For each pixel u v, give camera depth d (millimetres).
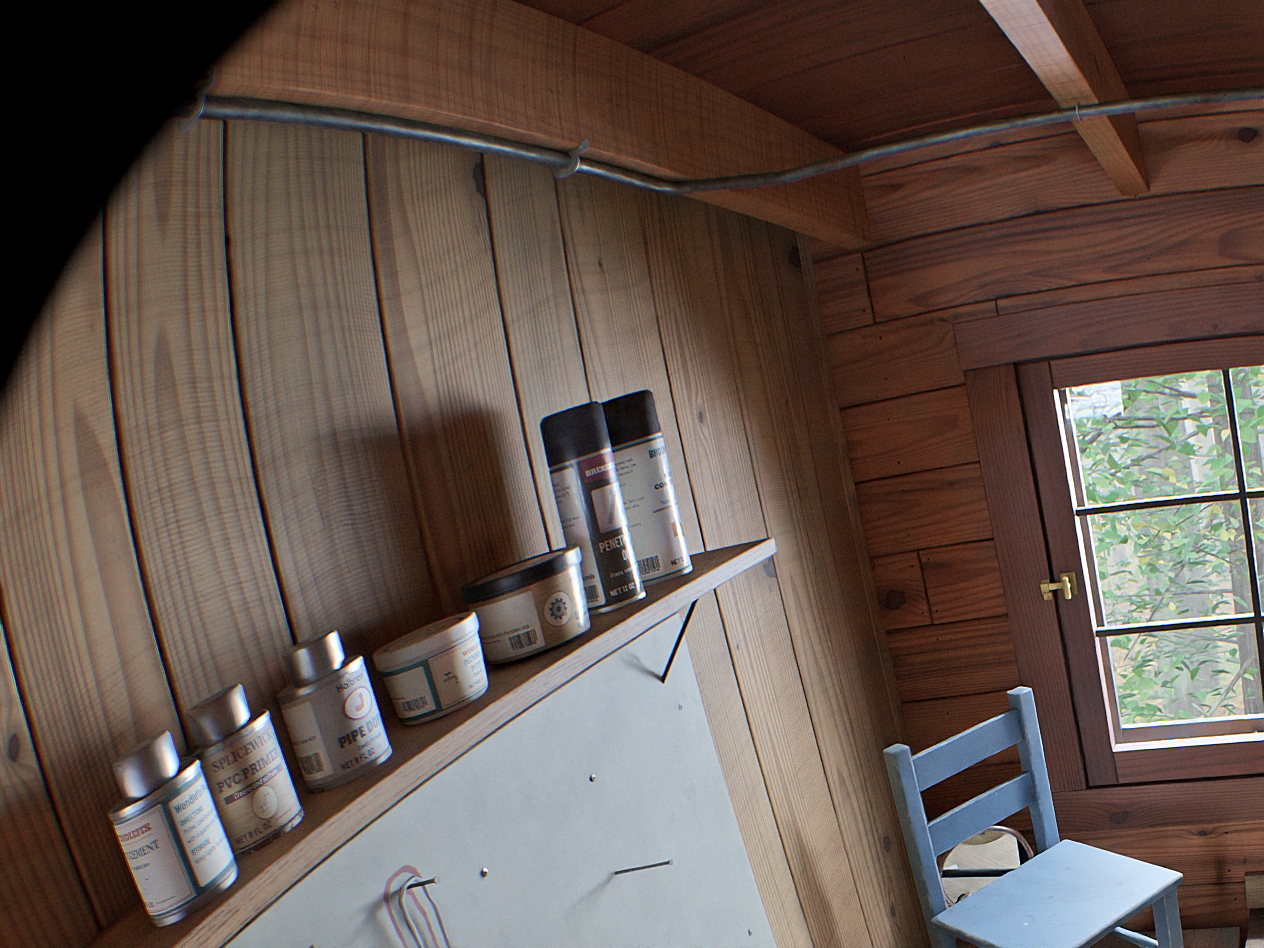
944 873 1889
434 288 756
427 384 771
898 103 1260
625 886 1054
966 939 1619
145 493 473
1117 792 1965
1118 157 1252
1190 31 1092
